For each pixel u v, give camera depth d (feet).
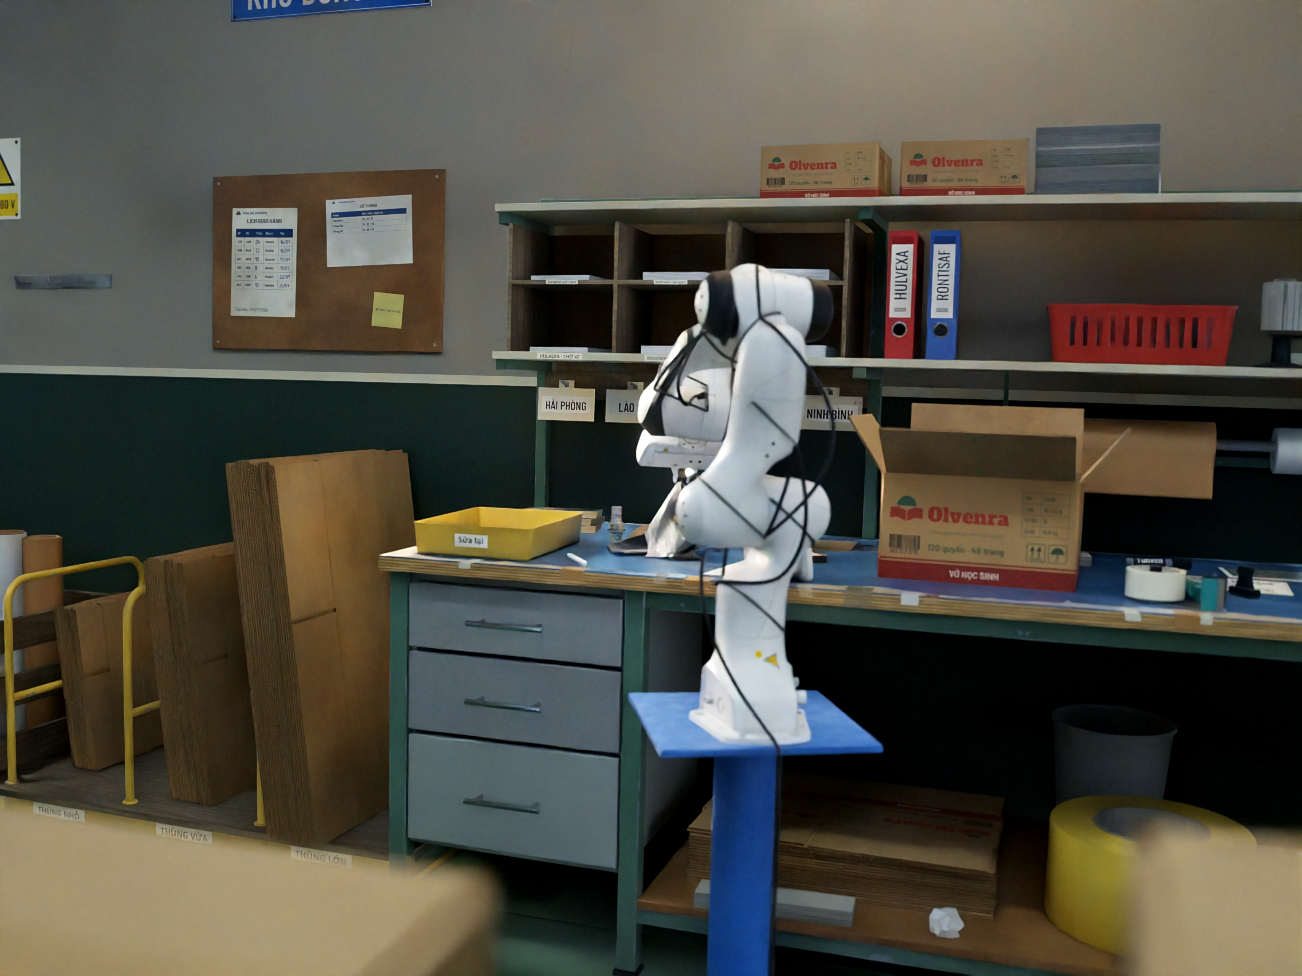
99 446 12.143
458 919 1.628
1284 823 9.159
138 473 12.024
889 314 8.760
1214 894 1.387
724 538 6.389
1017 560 7.536
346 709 9.644
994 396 9.570
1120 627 6.867
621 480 10.535
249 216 11.394
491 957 1.705
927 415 8.546
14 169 12.209
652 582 7.672
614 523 8.871
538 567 7.895
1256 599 7.329
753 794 6.548
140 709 10.062
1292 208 8.183
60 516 12.351
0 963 1.417
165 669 10.060
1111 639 6.995
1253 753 9.191
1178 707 9.329
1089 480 8.774
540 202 10.402
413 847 8.552
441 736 8.320
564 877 9.625
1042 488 7.457
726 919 6.625
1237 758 9.227
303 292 11.282
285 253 11.307
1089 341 8.377
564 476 10.688
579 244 10.301
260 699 9.254
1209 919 1.320
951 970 7.403
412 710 8.346
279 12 11.185
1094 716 9.250
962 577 7.658
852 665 10.057
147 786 10.427
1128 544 9.355
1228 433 9.088
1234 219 8.795
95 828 1.858
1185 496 8.590
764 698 6.265
